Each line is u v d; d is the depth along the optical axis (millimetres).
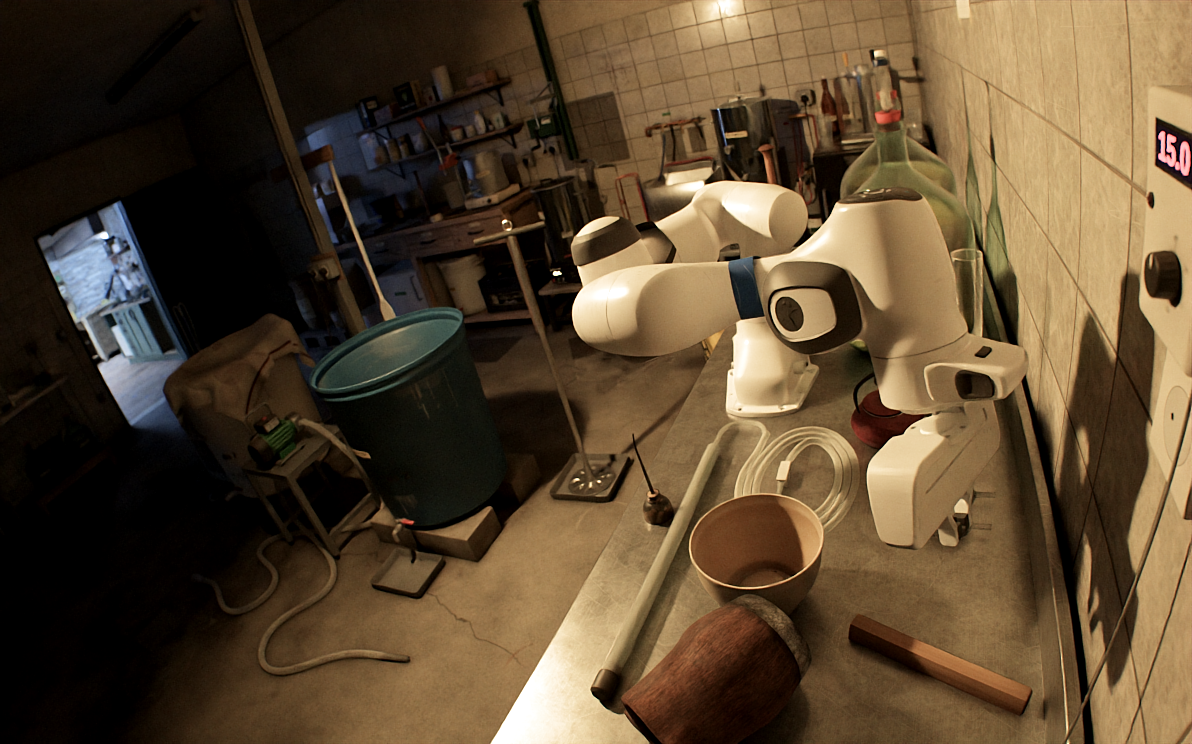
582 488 2485
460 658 1837
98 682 1962
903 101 3031
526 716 671
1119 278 412
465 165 3824
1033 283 769
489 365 3870
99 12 2107
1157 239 266
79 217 4475
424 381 2040
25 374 4045
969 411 505
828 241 488
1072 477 571
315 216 2565
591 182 4066
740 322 1147
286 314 6238
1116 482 424
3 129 2761
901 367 464
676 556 854
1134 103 330
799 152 3426
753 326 1125
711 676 532
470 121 4171
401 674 1818
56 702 1866
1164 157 240
